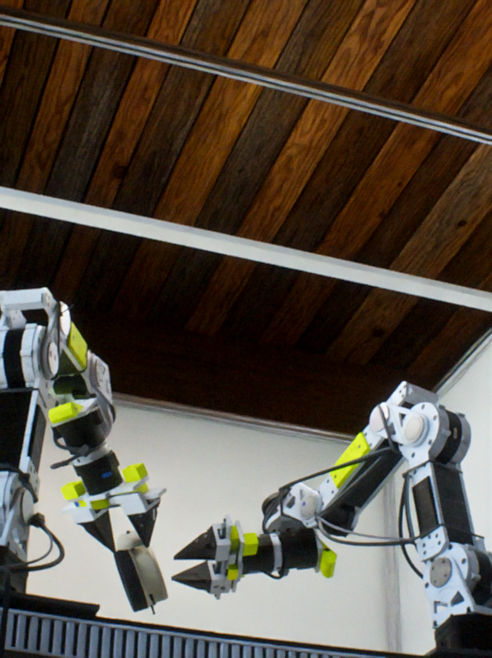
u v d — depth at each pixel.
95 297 3.322
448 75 2.602
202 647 1.275
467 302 2.307
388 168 2.859
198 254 3.158
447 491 1.679
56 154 2.873
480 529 2.282
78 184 2.933
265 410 3.377
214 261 3.182
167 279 3.251
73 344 1.705
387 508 2.663
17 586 1.369
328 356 3.538
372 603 2.550
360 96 1.848
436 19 2.478
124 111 2.712
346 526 1.870
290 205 2.978
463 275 3.216
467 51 2.541
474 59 2.560
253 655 1.291
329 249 3.121
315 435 2.702
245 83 2.636
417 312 3.360
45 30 1.725
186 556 1.862
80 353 1.738
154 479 2.540
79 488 1.870
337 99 1.841
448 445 1.710
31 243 3.127
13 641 1.214
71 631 1.238
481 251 3.128
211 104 2.691
